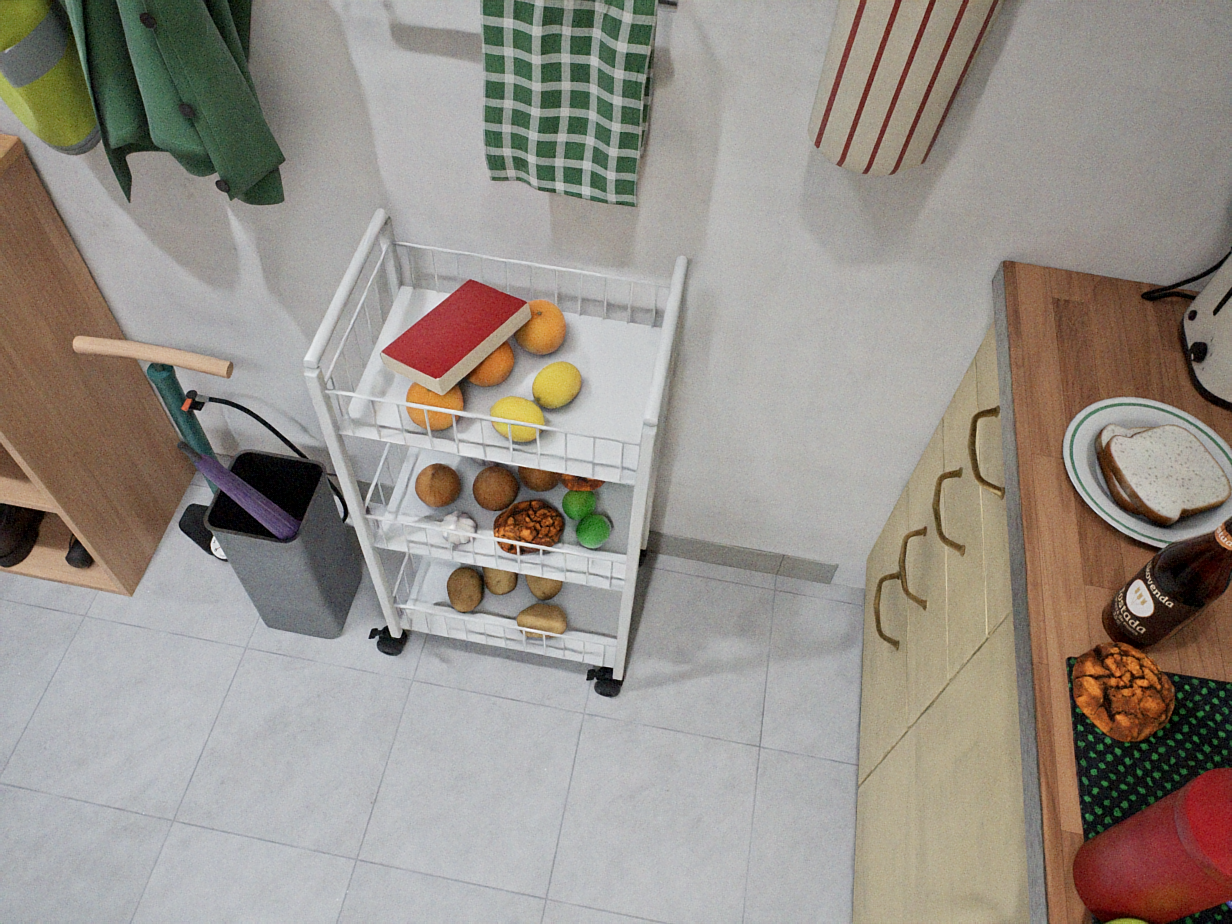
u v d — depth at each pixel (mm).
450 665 1850
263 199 1243
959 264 1267
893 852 1356
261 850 1645
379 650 1839
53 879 1603
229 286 1569
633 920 1608
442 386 1229
